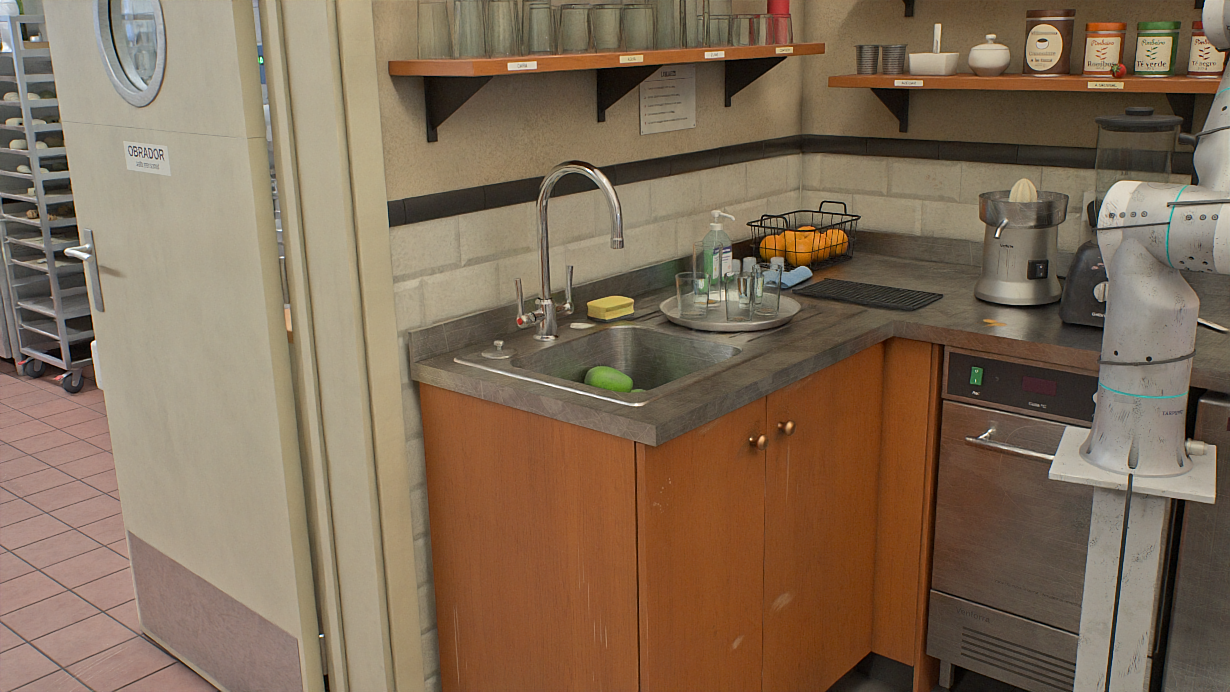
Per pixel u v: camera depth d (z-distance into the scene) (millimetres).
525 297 2342
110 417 2758
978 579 2381
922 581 2461
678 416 1786
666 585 1887
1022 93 2661
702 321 2349
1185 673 2121
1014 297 2393
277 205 4796
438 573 2212
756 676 2179
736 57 2400
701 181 2756
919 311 2385
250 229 2081
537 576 2016
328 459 2168
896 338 2360
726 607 2050
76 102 2494
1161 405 1646
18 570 3300
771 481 2101
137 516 2776
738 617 2089
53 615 3037
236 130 2038
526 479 1976
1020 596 2327
